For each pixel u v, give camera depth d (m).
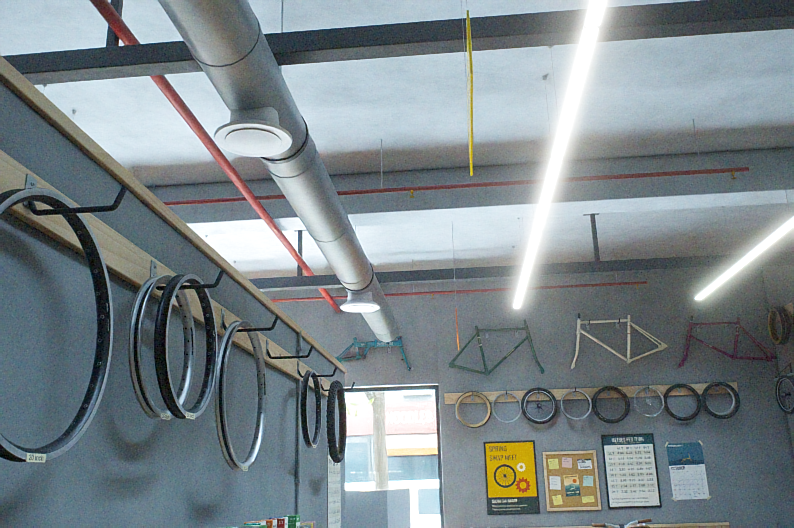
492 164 5.554
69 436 1.187
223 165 4.462
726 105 4.749
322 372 3.758
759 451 7.544
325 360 3.857
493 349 8.106
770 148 5.398
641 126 5.009
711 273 8.119
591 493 7.572
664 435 7.679
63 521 1.297
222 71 2.612
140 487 1.610
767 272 7.927
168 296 1.536
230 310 2.311
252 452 2.151
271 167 3.449
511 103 4.658
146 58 3.080
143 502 1.621
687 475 7.544
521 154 5.396
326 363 3.880
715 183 5.359
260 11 3.684
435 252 7.656
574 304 8.164
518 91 4.515
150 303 1.716
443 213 5.591
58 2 3.566
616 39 2.993
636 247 7.669
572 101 3.417
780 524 7.329
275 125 2.840
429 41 2.978
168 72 3.144
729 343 7.885
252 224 5.715
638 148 5.345
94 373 1.302
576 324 8.099
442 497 7.805
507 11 3.737
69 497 1.321
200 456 1.983
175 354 1.849
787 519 7.336
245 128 2.838
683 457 7.597
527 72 4.306
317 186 3.755
